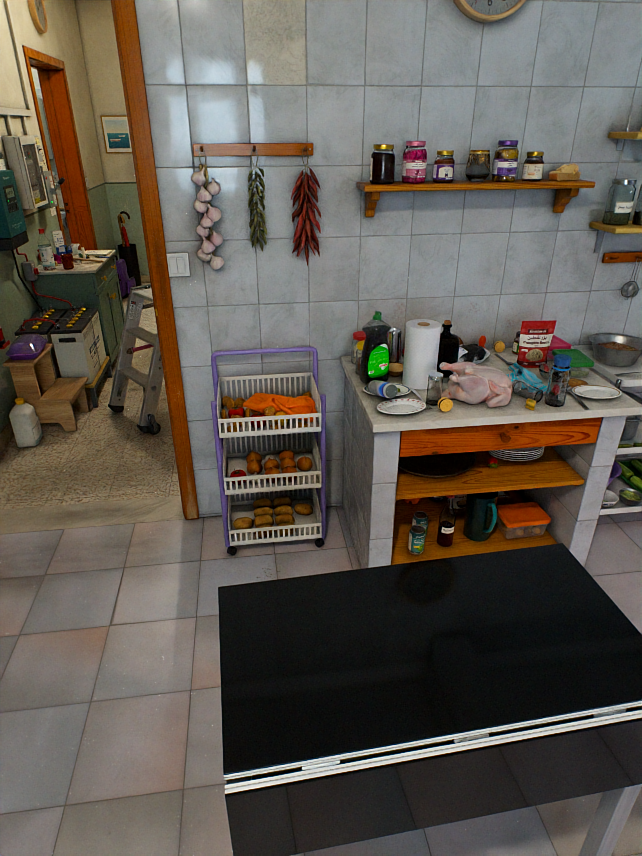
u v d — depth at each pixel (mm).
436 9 1877
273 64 1887
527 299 2396
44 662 1959
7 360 3252
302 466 2388
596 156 2163
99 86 5834
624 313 2487
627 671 1013
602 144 2146
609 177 2207
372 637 1082
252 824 891
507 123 2067
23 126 3907
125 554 2456
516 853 1438
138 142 1927
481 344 2395
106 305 4210
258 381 2368
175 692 1853
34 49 4256
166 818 1514
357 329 2358
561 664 1026
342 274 2242
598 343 2456
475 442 1986
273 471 2315
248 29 1834
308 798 886
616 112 2100
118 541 2533
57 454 3214
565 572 1239
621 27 1974
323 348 2376
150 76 1857
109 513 2717
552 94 2043
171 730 1736
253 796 858
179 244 2109
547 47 1972
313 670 1017
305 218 2117
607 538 2539
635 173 2213
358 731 914
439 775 921
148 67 1845
